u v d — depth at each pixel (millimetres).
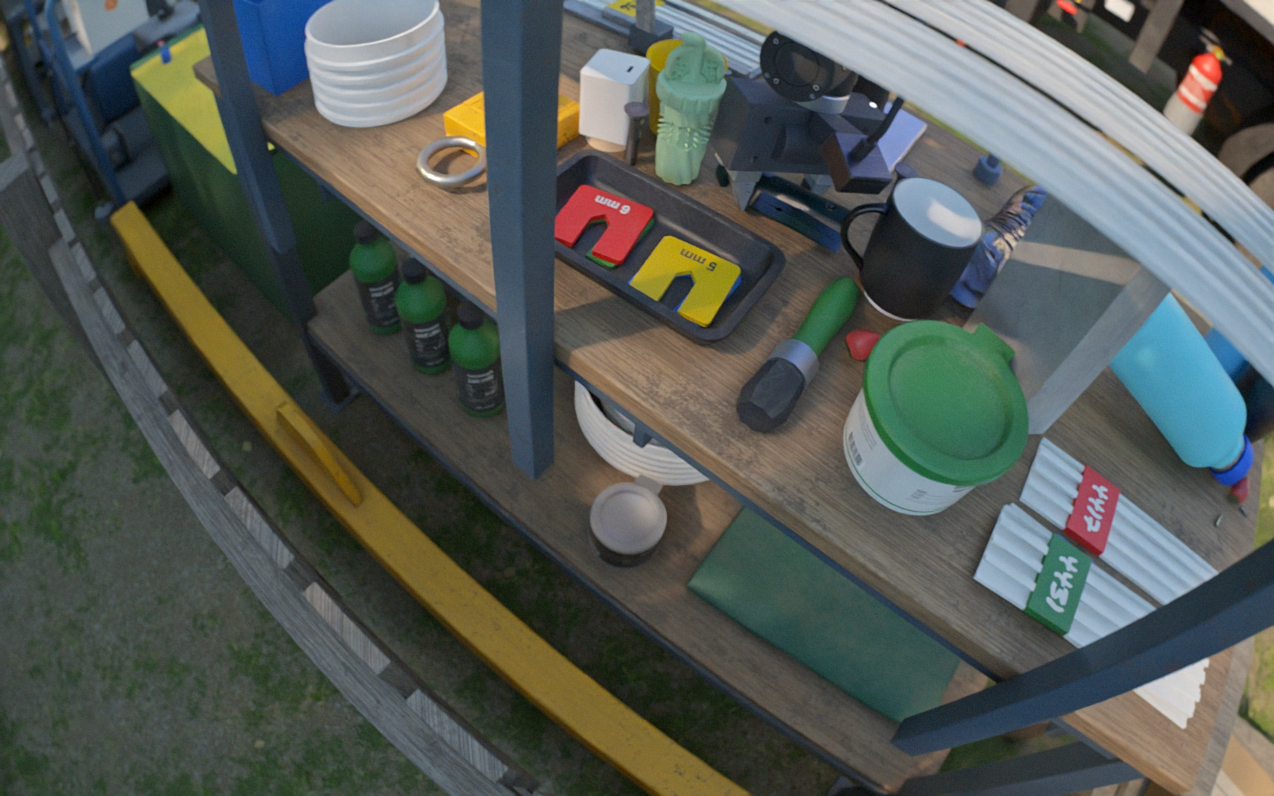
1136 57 1669
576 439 1092
